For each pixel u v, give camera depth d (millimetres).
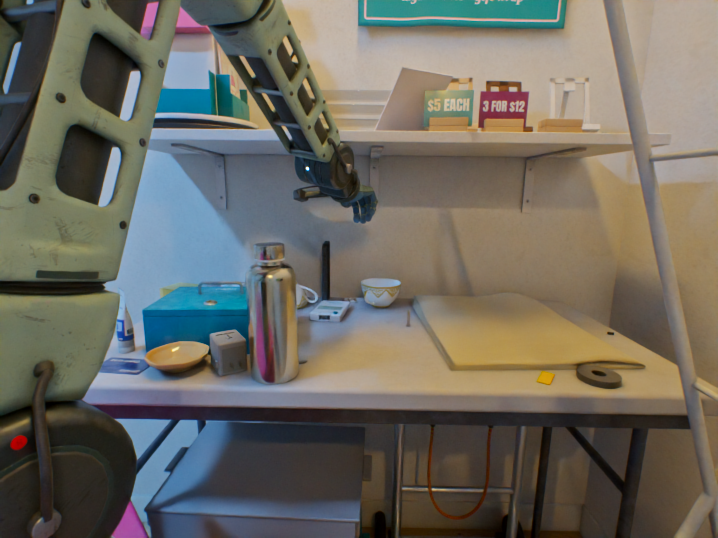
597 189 1029
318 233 1062
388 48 971
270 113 574
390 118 773
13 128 242
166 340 678
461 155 978
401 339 769
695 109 822
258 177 1036
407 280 1084
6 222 230
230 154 1025
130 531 472
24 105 243
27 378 244
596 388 585
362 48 972
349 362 663
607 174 1022
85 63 270
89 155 277
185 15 737
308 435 967
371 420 606
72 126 266
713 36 782
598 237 1053
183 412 607
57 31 243
